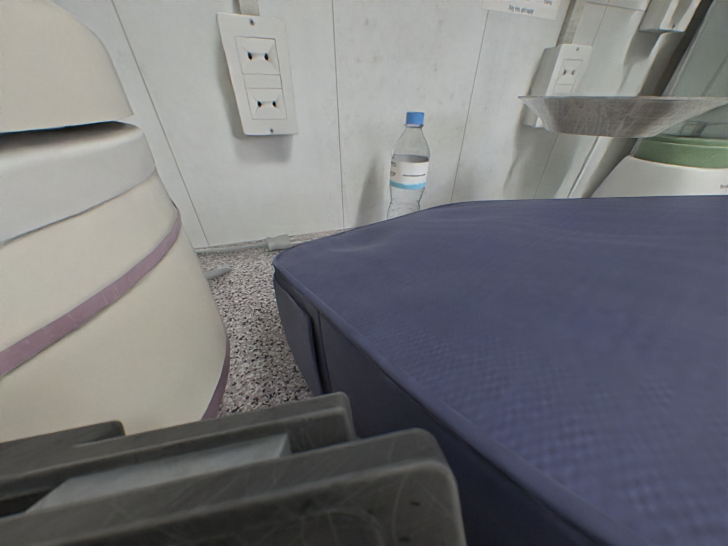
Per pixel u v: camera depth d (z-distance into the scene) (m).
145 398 0.119
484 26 0.413
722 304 0.057
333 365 0.106
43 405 0.085
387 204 0.531
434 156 0.507
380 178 0.496
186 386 0.145
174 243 0.144
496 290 0.080
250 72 0.326
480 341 0.064
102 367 0.100
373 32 0.372
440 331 0.071
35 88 0.079
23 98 0.076
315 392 0.150
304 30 0.348
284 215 0.475
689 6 0.468
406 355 0.067
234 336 0.288
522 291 0.077
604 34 0.483
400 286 0.103
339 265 0.138
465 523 0.053
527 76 0.480
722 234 0.087
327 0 0.339
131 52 0.309
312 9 0.339
